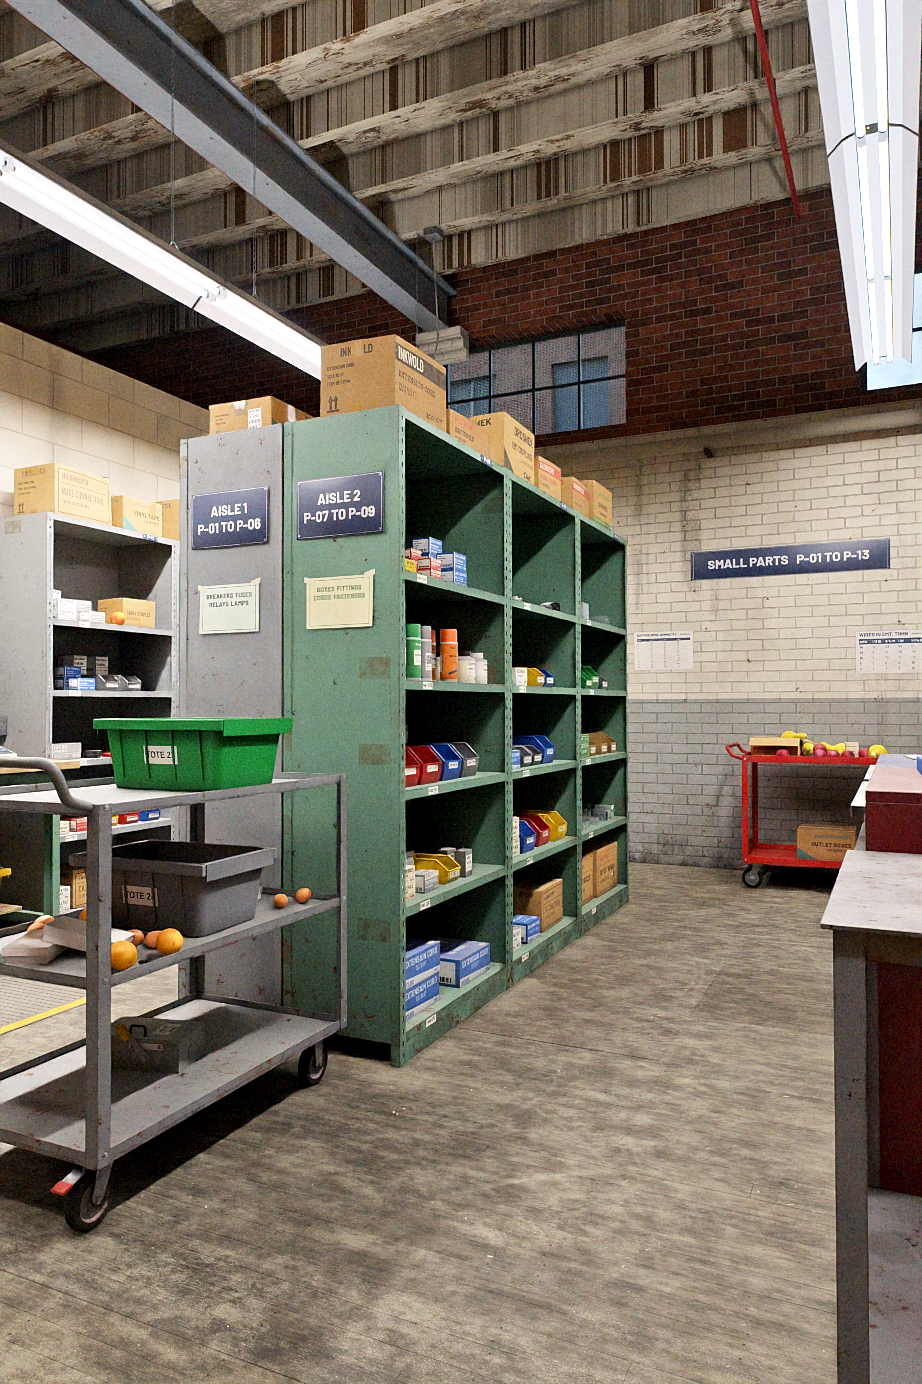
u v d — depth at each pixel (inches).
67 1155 79.73
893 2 107.38
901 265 171.04
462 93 199.43
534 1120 101.51
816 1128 99.41
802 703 248.86
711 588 259.65
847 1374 48.85
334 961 120.86
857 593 243.45
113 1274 74.19
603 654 217.47
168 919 97.12
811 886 231.69
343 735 120.82
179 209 262.66
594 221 260.02
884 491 241.06
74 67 205.26
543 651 185.50
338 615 121.24
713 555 259.42
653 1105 105.23
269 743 105.90
